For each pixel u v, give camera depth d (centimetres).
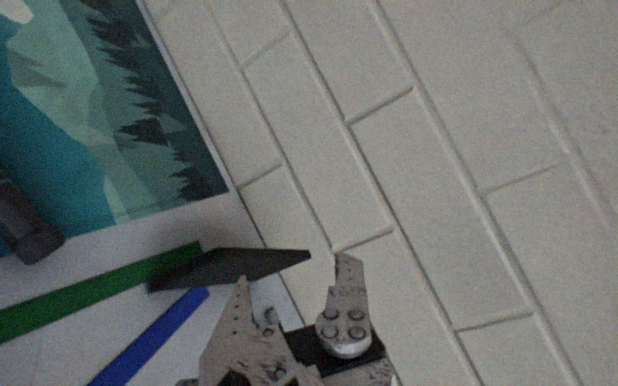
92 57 35.0
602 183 33.4
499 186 37.0
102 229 27.5
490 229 38.0
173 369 27.3
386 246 43.1
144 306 27.6
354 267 18.0
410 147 40.0
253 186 49.7
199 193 39.8
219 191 43.3
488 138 36.6
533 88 34.3
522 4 33.6
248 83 47.2
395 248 42.7
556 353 37.4
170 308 29.5
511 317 38.6
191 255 34.3
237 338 12.5
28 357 19.9
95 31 37.2
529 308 37.7
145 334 26.5
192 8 48.9
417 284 42.3
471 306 40.2
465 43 36.1
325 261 46.9
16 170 23.9
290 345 12.4
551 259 36.1
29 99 27.1
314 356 11.7
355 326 11.7
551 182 35.0
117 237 28.3
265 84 46.2
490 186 37.3
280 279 46.3
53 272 23.1
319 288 48.0
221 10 47.1
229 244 40.4
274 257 31.5
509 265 37.8
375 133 41.4
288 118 45.7
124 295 26.6
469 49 36.0
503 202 37.1
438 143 38.7
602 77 32.1
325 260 46.9
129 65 39.5
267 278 43.8
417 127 39.3
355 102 41.7
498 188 37.0
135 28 43.8
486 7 34.8
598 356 35.8
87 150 29.5
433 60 37.5
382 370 11.0
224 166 47.4
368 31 39.8
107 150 31.3
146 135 36.6
